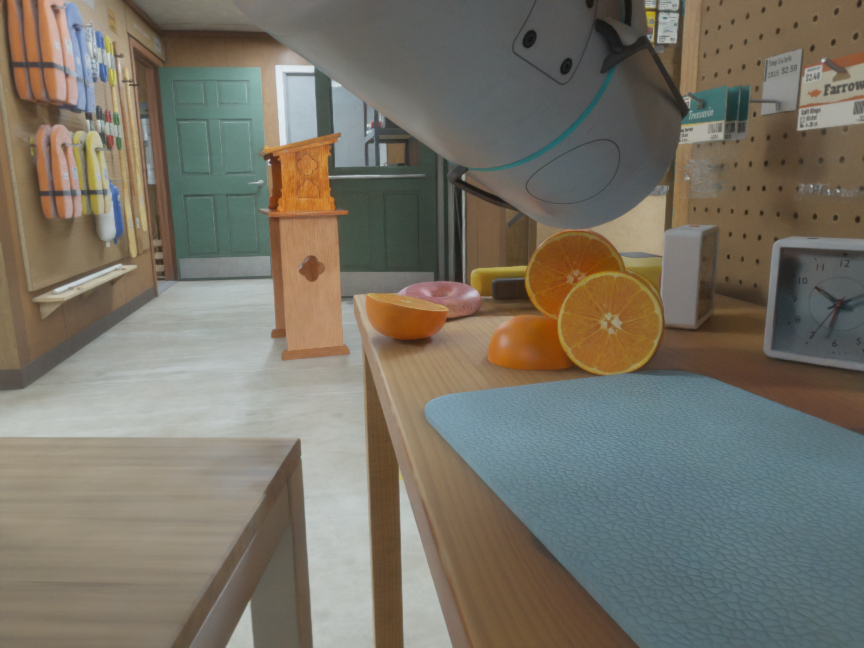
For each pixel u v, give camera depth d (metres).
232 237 6.683
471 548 0.241
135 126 5.288
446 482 0.295
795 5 0.627
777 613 0.196
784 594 0.205
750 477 0.285
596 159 0.282
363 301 0.754
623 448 0.318
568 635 0.194
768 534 0.239
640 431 0.340
